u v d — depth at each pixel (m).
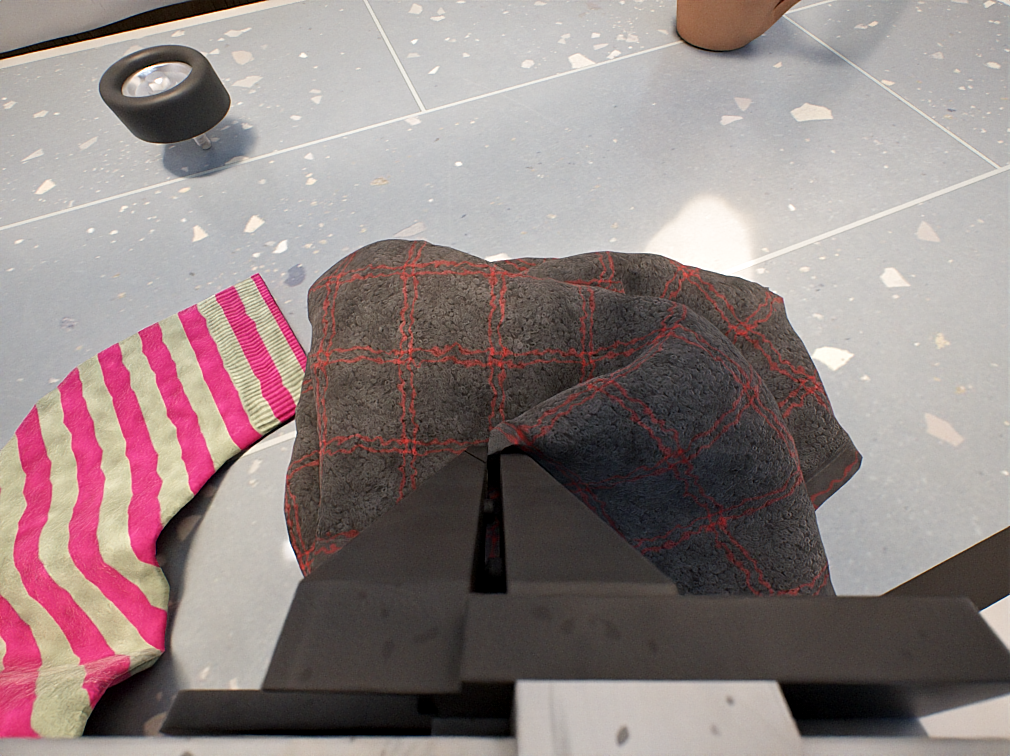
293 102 0.285
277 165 0.257
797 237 0.219
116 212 0.242
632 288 0.169
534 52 0.304
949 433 0.171
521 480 0.092
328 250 0.225
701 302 0.167
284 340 0.194
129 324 0.207
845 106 0.266
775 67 0.287
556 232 0.226
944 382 0.181
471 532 0.059
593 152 0.254
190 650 0.145
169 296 0.214
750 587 0.132
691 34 0.294
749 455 0.125
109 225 0.238
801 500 0.132
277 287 0.215
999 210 0.224
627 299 0.147
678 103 0.272
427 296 0.149
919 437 0.171
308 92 0.290
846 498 0.161
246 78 0.299
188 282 0.218
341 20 0.332
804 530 0.132
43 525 0.151
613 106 0.273
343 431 0.145
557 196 0.238
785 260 0.213
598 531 0.061
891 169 0.240
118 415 0.179
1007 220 0.220
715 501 0.133
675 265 0.169
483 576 0.100
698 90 0.278
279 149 0.263
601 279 0.161
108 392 0.184
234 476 0.172
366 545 0.055
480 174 0.248
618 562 0.050
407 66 0.300
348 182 0.248
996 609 0.144
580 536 0.059
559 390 0.147
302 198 0.243
